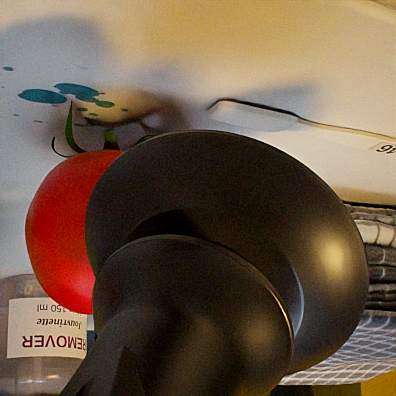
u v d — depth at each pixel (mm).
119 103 240
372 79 233
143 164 160
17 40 201
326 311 160
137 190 160
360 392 827
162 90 233
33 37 200
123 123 255
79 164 225
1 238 381
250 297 140
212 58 215
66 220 218
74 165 225
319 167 306
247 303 139
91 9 188
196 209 154
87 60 213
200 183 153
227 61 217
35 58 210
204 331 134
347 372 446
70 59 212
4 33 197
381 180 325
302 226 152
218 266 140
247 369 140
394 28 205
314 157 295
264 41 208
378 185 331
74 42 203
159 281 140
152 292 139
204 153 154
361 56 219
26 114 244
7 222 355
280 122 251
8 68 214
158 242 144
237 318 138
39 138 263
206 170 153
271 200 151
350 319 165
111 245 169
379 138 274
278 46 211
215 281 139
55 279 224
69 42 203
